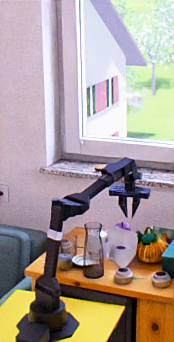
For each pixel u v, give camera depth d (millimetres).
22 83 2845
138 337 2341
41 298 2124
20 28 2789
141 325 2300
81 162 2921
